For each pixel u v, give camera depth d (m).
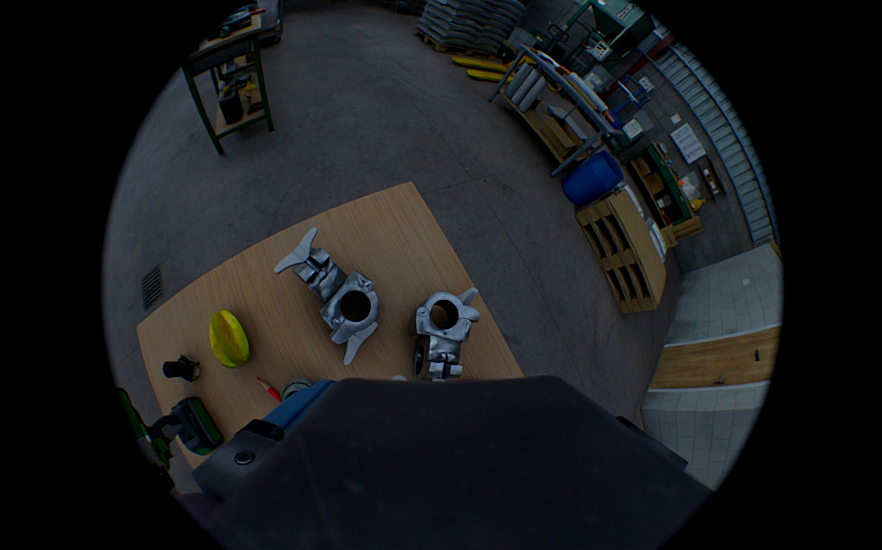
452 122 1.849
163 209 0.805
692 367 1.698
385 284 0.442
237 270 0.342
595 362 1.750
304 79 1.440
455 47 2.262
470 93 2.122
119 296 0.535
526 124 2.309
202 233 0.938
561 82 1.446
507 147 2.016
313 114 1.389
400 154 1.554
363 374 0.388
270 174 1.181
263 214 1.122
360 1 2.440
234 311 0.325
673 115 2.200
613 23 1.501
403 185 0.509
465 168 1.727
